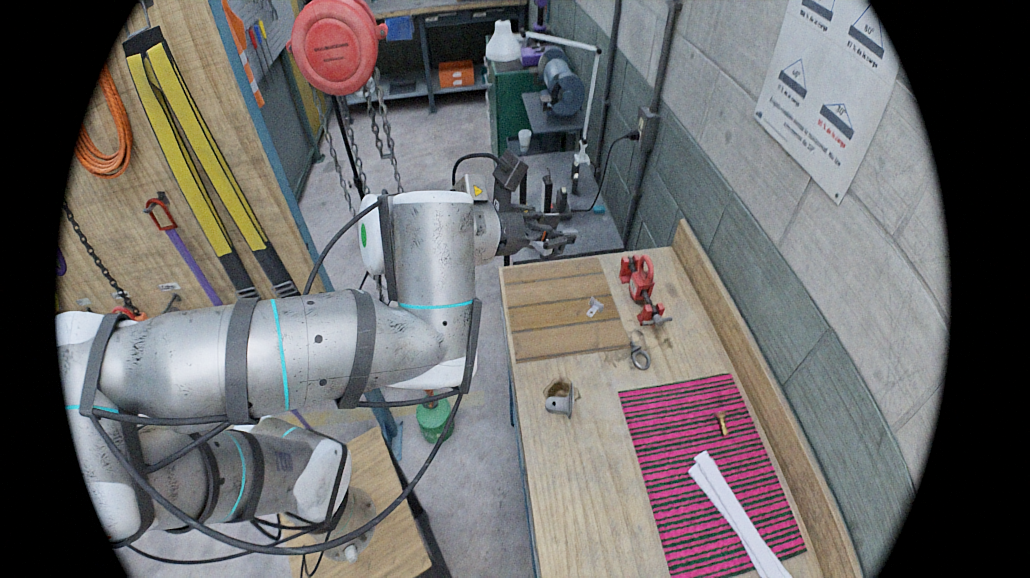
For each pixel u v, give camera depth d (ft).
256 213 3.095
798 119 2.328
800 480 2.510
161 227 2.886
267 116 8.563
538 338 3.513
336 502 2.118
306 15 2.159
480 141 11.464
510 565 4.992
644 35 4.329
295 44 2.253
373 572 2.840
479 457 5.887
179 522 1.207
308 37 2.233
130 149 2.414
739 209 3.088
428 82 12.025
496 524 5.310
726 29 2.913
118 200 2.777
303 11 2.152
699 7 3.215
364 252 1.759
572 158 5.899
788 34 2.277
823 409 2.362
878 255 1.877
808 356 2.489
